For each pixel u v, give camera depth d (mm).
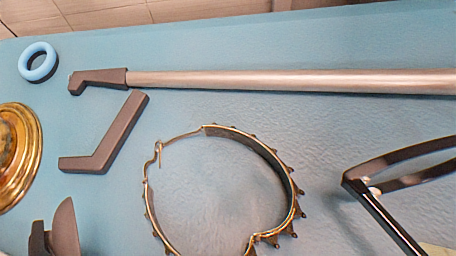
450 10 158
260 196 146
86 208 187
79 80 255
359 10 184
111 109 230
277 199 142
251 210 144
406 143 132
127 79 228
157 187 173
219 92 194
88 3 539
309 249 125
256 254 124
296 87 164
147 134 200
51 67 292
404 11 170
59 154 226
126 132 200
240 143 167
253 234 138
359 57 165
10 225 206
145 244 157
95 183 195
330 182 136
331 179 137
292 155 150
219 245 141
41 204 205
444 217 113
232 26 224
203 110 191
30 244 107
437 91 133
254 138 150
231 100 186
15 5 631
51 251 112
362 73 148
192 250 145
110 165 195
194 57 223
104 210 180
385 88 142
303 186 140
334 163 140
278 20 208
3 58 372
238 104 182
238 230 141
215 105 189
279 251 129
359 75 148
